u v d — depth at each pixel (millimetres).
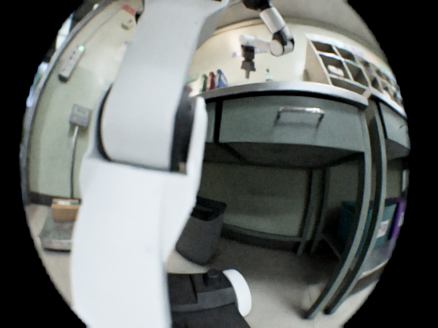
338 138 168
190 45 109
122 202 88
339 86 357
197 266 511
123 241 66
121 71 92
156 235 84
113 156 124
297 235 625
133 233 75
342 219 332
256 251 687
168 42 100
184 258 560
